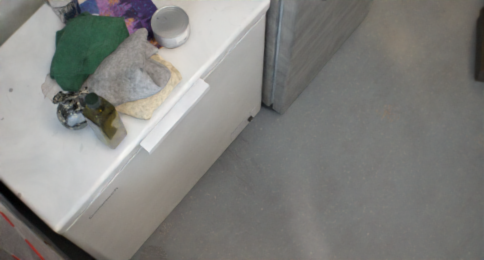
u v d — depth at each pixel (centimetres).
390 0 272.9
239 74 198.5
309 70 238.7
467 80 259.5
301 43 202.6
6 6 186.7
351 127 252.9
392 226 238.9
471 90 257.9
